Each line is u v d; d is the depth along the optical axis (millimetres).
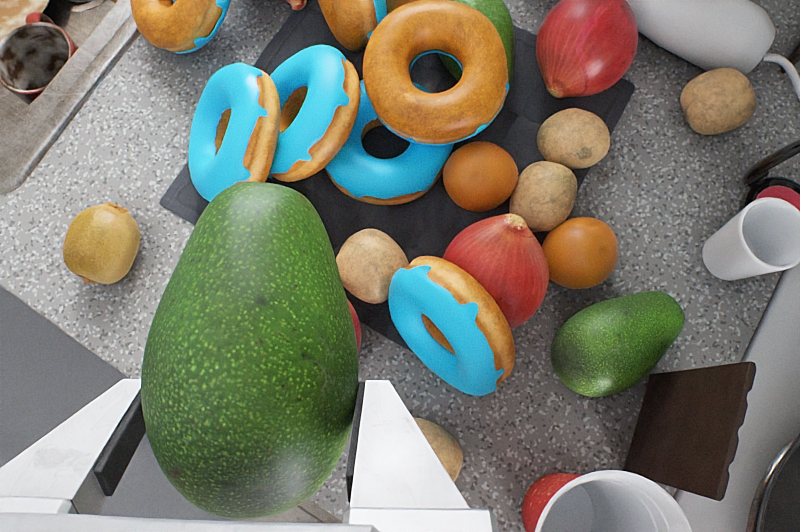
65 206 422
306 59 376
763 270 353
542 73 401
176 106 438
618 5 373
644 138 428
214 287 131
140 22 419
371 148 427
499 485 377
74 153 431
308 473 135
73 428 137
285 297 133
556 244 369
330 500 377
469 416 387
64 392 1288
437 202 418
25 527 89
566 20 375
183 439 125
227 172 350
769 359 396
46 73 597
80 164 429
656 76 439
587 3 372
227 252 135
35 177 428
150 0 419
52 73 603
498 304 336
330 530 89
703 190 419
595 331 345
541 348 396
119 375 1294
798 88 414
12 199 424
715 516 375
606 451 381
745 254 351
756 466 381
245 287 131
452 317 306
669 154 425
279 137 372
